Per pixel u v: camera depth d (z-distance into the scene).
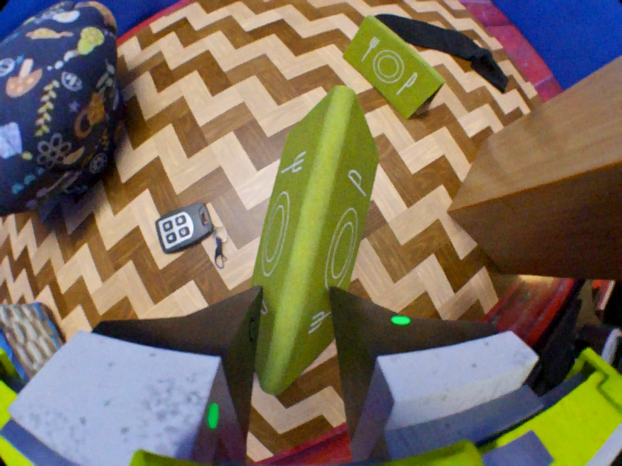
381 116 0.262
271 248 0.110
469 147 0.270
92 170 0.210
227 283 0.235
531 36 0.311
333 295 0.095
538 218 0.150
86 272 0.219
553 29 0.246
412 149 0.262
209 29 0.256
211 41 0.254
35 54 0.073
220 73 0.251
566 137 0.112
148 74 0.244
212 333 0.050
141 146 0.237
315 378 0.234
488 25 0.313
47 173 0.127
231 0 0.263
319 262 0.086
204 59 0.251
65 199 0.222
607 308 1.212
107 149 0.219
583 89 0.100
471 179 0.244
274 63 0.257
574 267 0.143
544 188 0.125
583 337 0.205
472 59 0.278
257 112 0.251
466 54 0.284
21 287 0.200
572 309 0.236
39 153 0.111
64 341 0.205
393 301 0.247
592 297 0.260
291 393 0.230
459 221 0.254
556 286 0.275
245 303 0.075
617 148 0.061
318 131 0.084
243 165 0.245
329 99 0.081
